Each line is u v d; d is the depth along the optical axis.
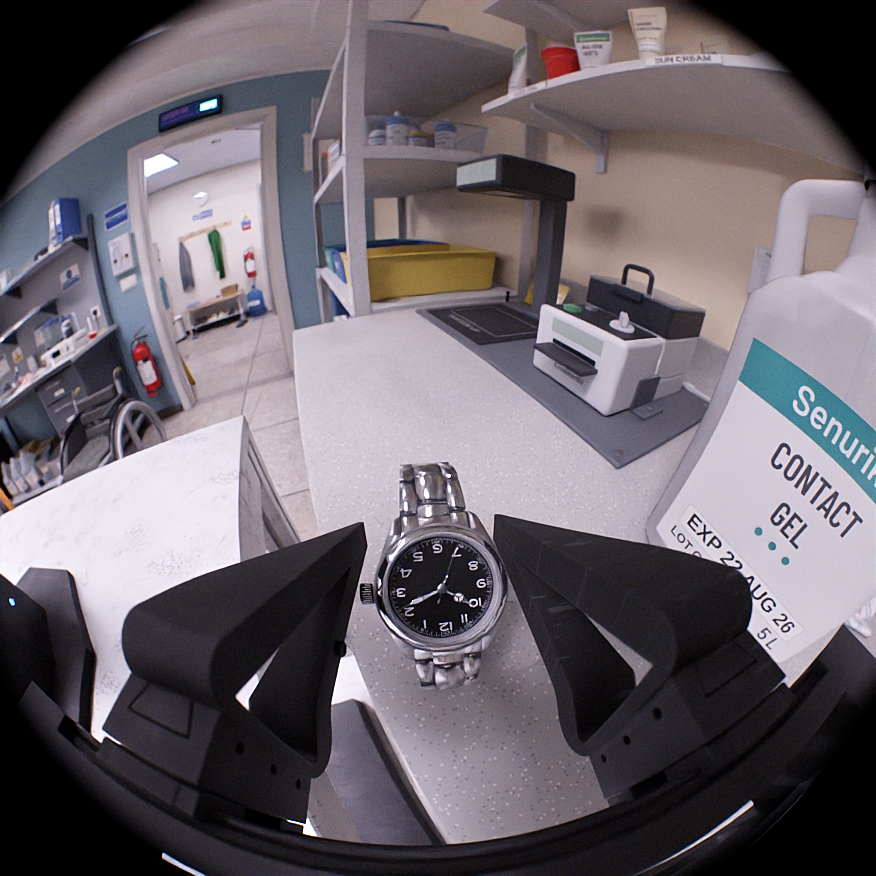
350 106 0.341
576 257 0.617
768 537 0.097
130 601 0.113
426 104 0.660
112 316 1.292
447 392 0.355
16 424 0.938
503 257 0.856
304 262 1.881
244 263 3.582
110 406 0.924
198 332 3.799
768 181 0.173
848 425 0.052
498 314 0.580
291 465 1.555
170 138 0.802
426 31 0.251
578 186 0.516
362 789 0.377
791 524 0.084
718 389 0.128
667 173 0.326
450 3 0.357
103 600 0.106
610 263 0.541
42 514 0.136
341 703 0.550
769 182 0.172
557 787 0.081
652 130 0.294
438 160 0.485
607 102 0.246
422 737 0.108
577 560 0.055
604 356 0.287
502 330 0.504
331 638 0.064
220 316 3.695
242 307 4.039
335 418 0.315
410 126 0.891
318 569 0.062
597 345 0.291
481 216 0.872
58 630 0.066
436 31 0.255
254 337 3.236
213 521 0.174
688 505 0.149
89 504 0.163
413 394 0.351
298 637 0.063
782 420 0.086
